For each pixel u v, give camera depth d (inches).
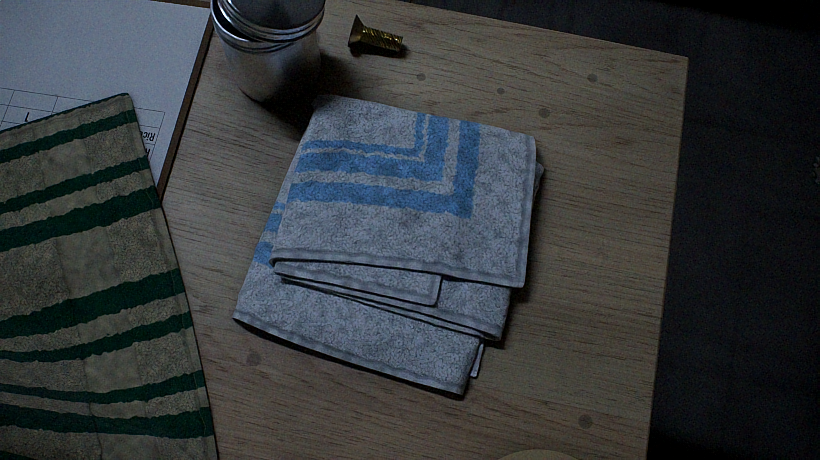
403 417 24.51
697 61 70.55
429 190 26.05
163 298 25.60
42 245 25.75
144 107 28.12
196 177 27.33
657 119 28.32
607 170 27.58
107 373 24.57
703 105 68.95
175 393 24.51
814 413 59.52
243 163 27.53
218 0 24.73
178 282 25.81
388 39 28.61
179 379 24.69
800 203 65.73
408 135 26.62
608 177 27.49
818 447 58.62
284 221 25.62
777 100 69.23
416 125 26.71
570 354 25.26
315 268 25.20
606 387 24.90
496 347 25.32
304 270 25.17
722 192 66.00
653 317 25.72
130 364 24.80
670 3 72.76
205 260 26.26
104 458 21.72
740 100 69.18
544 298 25.92
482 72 28.93
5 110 28.03
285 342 25.31
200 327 25.45
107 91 28.34
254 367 25.01
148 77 28.56
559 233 26.73
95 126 27.65
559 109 28.42
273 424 24.39
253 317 25.03
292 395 24.71
